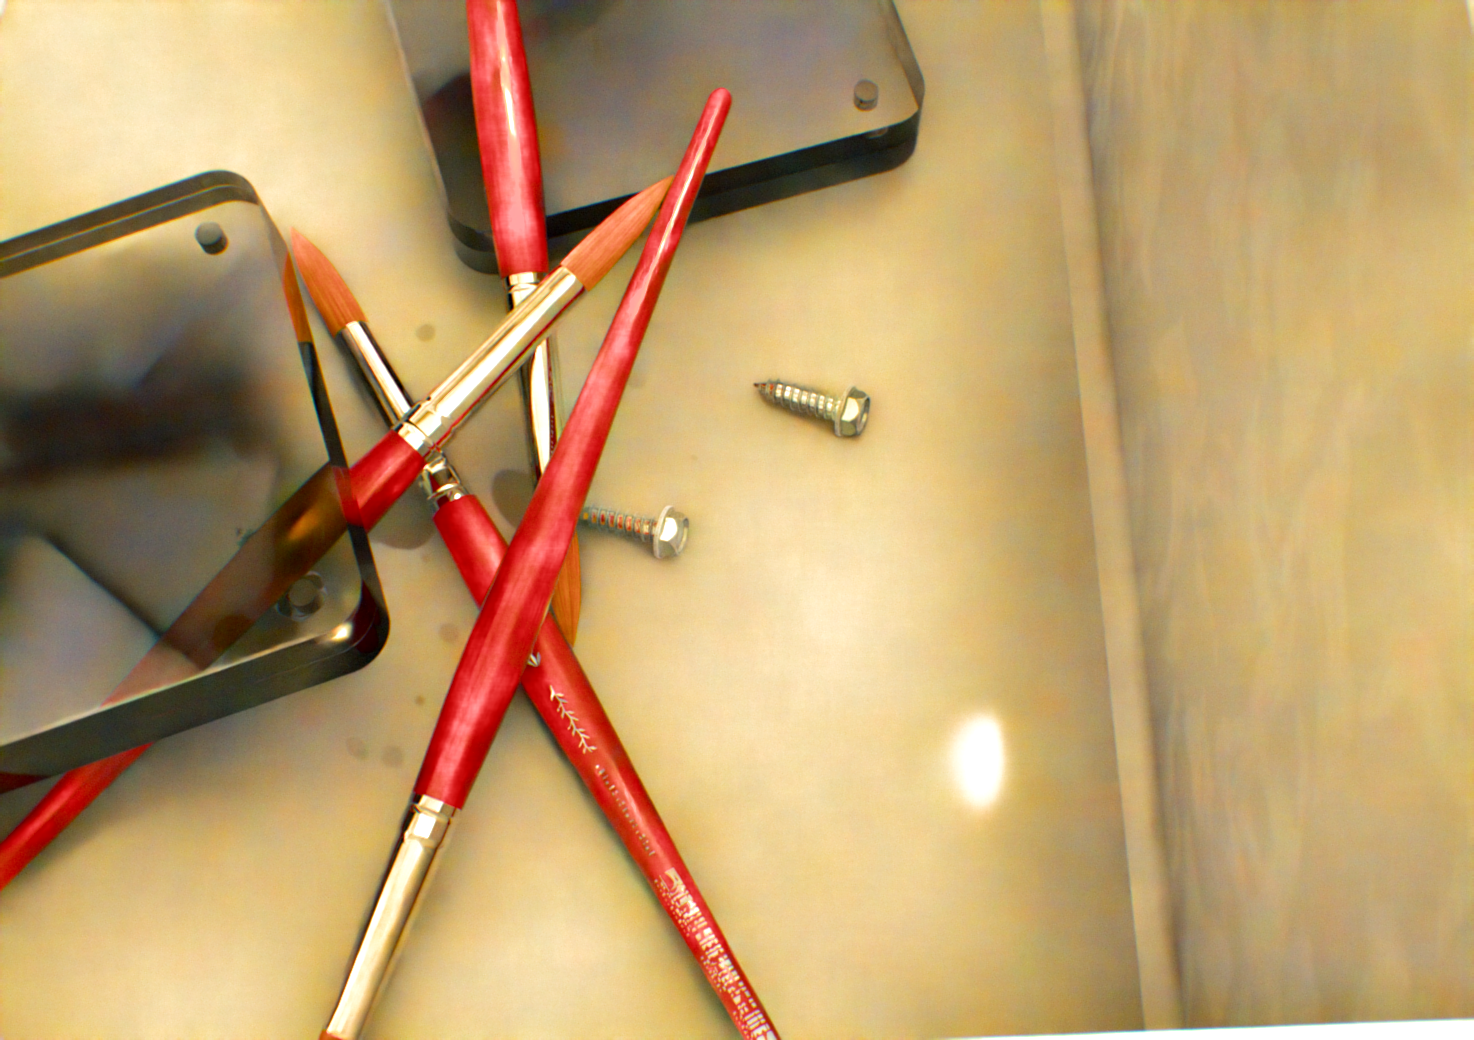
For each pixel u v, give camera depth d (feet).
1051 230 1.564
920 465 1.501
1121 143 1.455
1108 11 1.483
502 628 1.378
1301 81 1.043
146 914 1.388
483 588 1.429
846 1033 1.368
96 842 1.404
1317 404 1.034
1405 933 0.931
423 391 1.515
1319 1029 0.693
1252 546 1.158
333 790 1.417
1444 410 0.864
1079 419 1.514
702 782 1.422
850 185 1.575
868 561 1.476
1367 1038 0.690
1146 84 1.374
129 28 1.612
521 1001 1.373
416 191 1.569
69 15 1.615
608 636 1.456
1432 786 0.892
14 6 1.617
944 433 1.509
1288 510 1.088
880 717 1.439
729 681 1.446
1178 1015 1.359
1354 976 1.005
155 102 1.591
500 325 1.428
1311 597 1.053
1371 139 0.943
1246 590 1.173
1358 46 0.956
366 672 1.445
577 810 1.415
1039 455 1.504
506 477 1.494
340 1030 1.334
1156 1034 0.692
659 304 1.540
